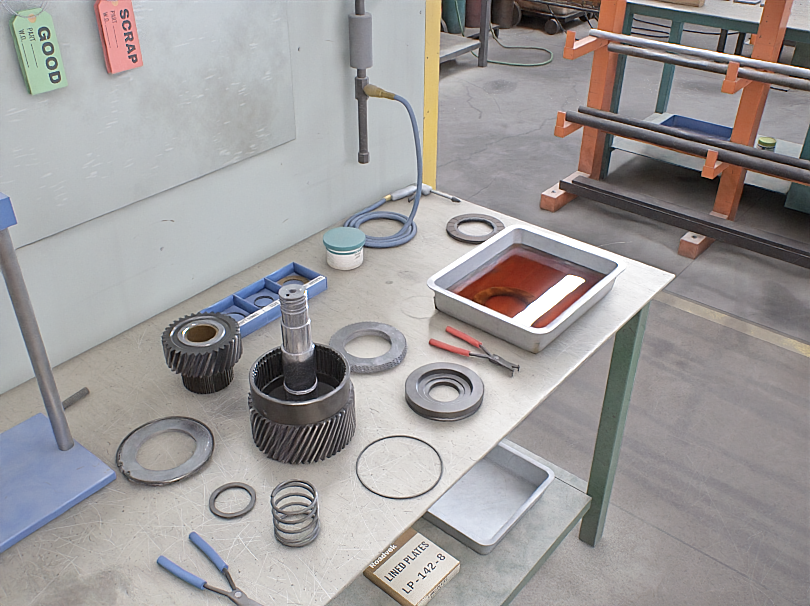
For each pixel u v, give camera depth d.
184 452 1.308
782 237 3.493
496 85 5.489
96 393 1.432
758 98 3.403
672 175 4.266
